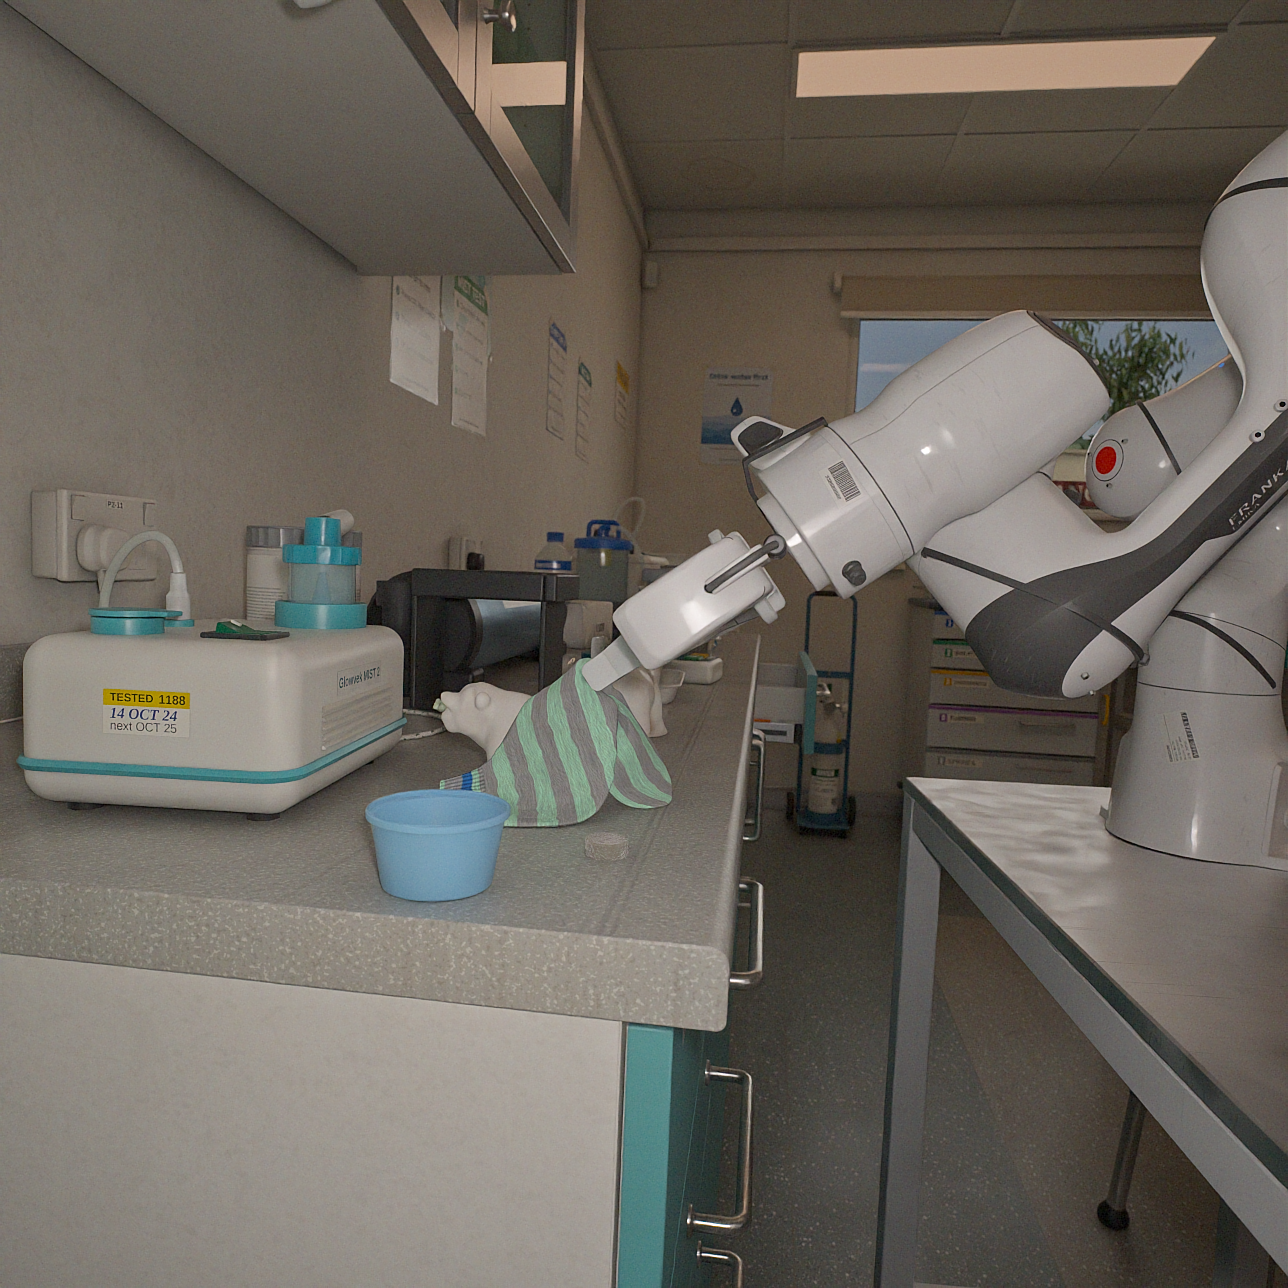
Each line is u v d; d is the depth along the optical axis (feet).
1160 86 9.211
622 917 1.211
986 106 9.830
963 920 9.192
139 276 2.844
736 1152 5.370
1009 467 1.553
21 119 2.378
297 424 3.830
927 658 11.305
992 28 8.446
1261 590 2.493
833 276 12.670
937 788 3.248
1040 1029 7.004
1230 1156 1.346
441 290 5.375
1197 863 2.480
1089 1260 4.625
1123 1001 1.675
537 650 4.342
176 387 3.046
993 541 1.678
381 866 1.256
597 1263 1.177
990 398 1.509
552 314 8.023
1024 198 12.138
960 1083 6.206
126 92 2.683
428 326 5.188
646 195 12.534
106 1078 1.261
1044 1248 4.695
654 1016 1.143
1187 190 11.697
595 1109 1.163
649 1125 1.158
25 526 2.457
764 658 13.162
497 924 1.171
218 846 1.436
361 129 2.855
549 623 2.755
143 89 2.661
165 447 3.006
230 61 2.490
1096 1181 5.241
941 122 10.212
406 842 1.216
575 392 9.100
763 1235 4.706
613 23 8.604
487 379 6.313
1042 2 8.039
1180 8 8.048
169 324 2.995
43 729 1.538
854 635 12.273
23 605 2.463
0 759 1.954
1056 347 1.507
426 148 2.968
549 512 8.279
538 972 1.160
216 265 3.228
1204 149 10.596
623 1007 1.148
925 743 11.202
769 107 10.033
